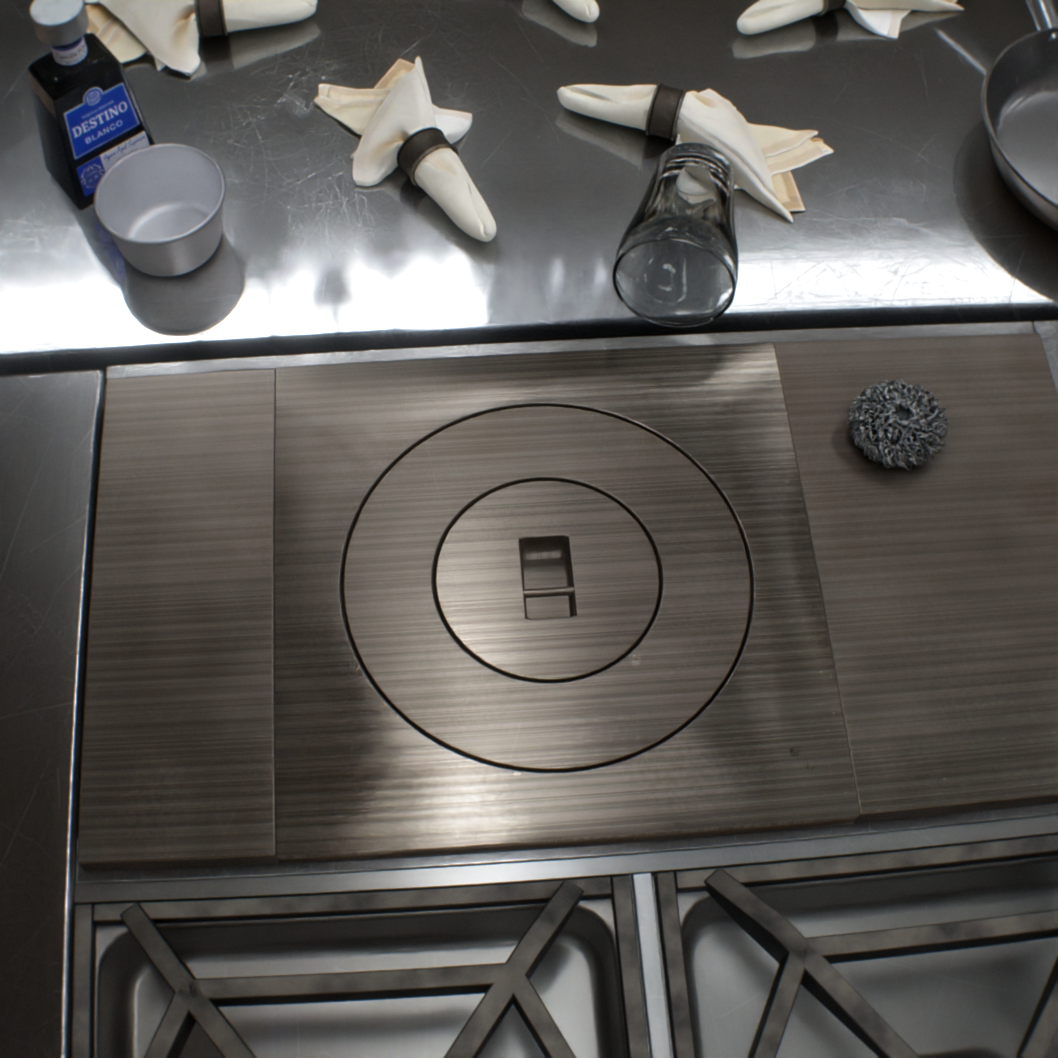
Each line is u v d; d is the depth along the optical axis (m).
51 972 0.867
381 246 1.129
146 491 1.011
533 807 0.910
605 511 1.013
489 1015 0.831
